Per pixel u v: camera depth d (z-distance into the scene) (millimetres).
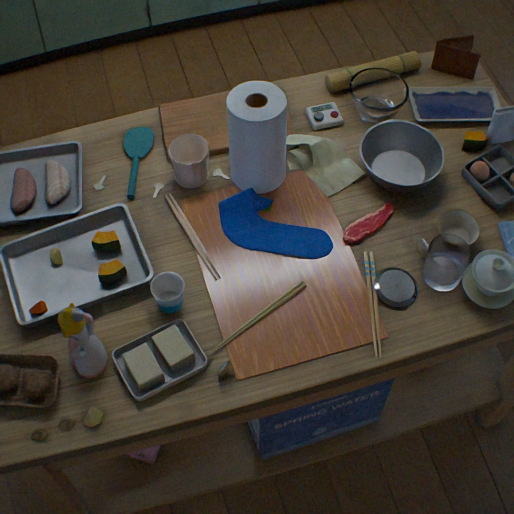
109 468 1987
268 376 1458
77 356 1368
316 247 1603
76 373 1459
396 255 1603
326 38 3214
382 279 1555
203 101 1812
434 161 1693
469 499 2159
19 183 1674
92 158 1746
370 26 3262
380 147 1739
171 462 1999
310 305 1537
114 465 1991
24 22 2879
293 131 1761
